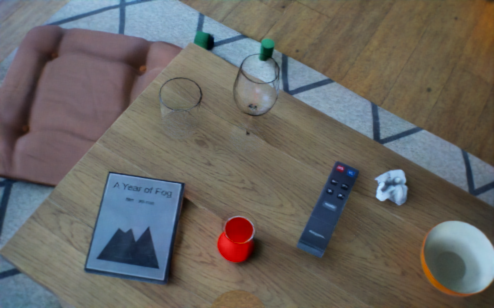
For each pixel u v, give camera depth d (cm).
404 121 179.3
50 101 153.7
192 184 111.4
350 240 108.5
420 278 105.7
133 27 188.3
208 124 118.8
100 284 99.4
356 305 101.9
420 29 202.8
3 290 139.7
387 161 118.5
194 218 107.7
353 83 186.5
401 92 186.6
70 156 147.4
